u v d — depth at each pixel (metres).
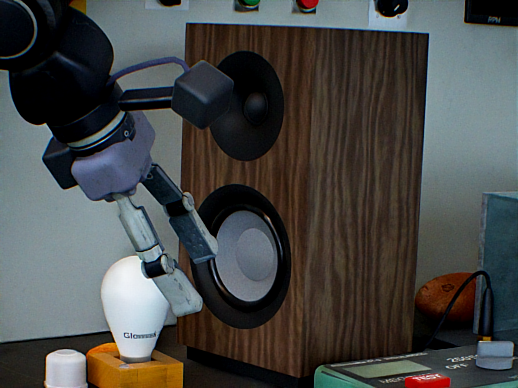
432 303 1.400
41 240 1.262
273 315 1.134
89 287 1.301
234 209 1.156
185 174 1.184
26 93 0.715
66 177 0.773
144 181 0.805
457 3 1.475
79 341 1.287
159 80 1.293
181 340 1.218
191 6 1.294
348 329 1.158
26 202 1.245
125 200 0.765
